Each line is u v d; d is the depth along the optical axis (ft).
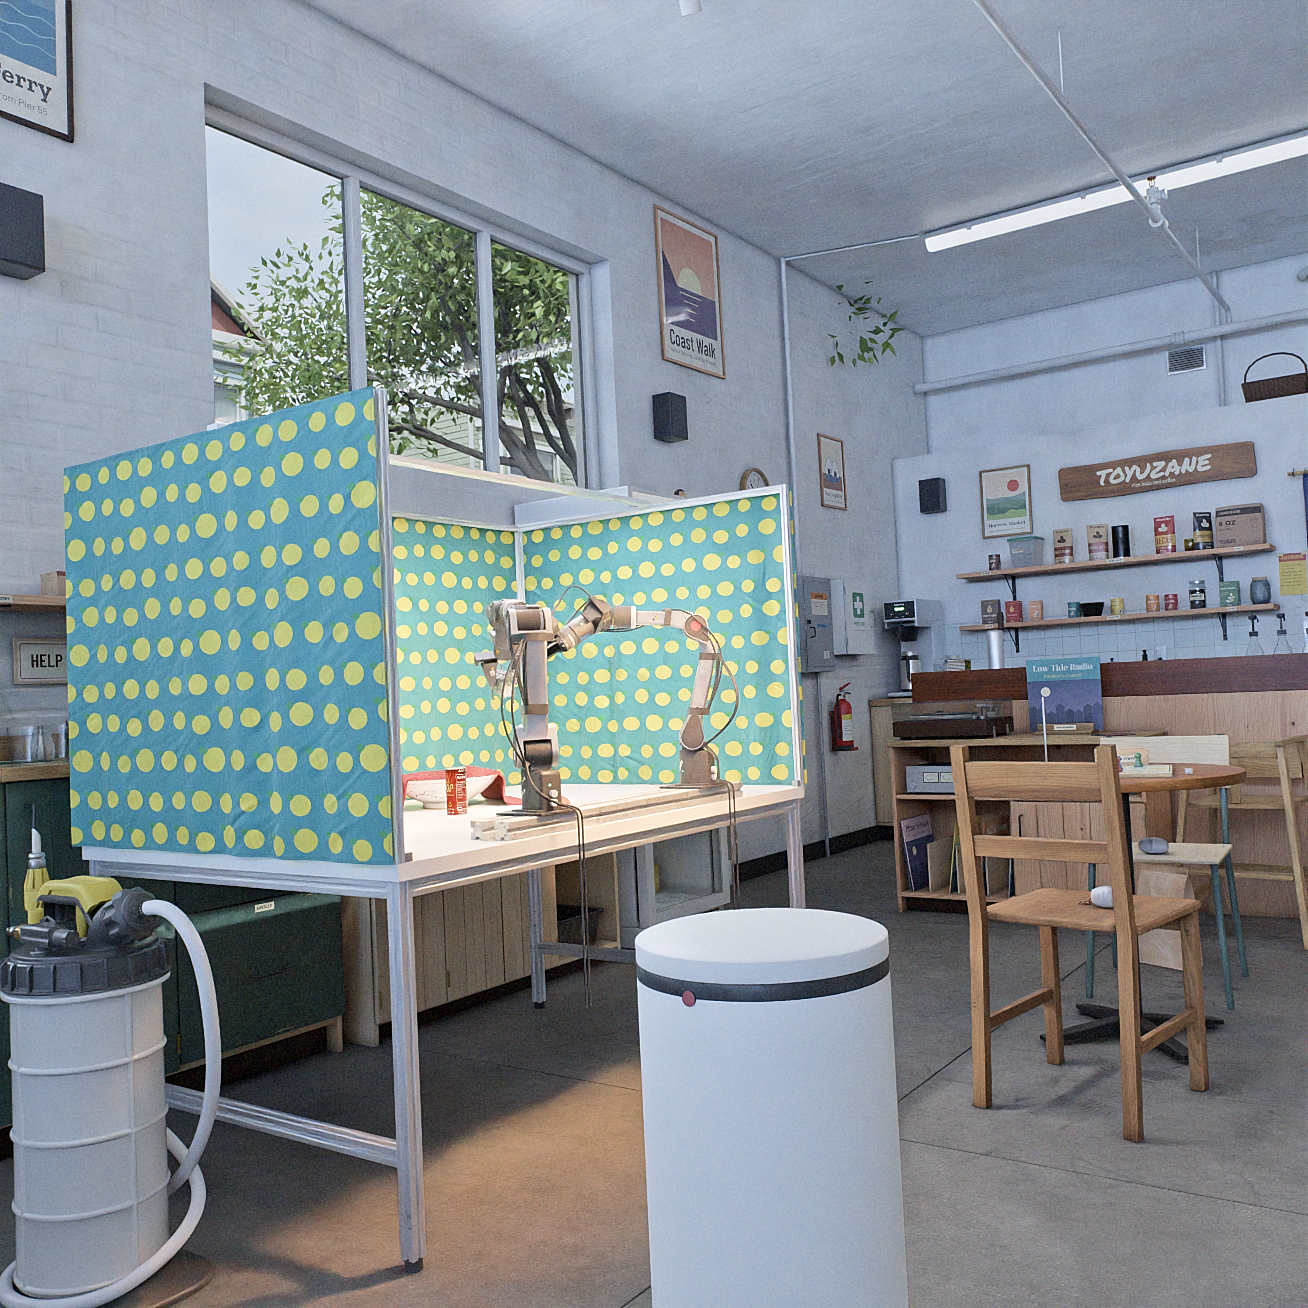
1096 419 26.963
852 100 17.246
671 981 5.052
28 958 6.815
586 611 10.135
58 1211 6.707
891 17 15.138
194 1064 10.491
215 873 8.221
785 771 11.574
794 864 11.280
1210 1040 10.840
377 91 15.089
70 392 11.566
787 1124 4.853
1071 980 13.186
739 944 5.073
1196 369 25.748
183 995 10.374
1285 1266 6.721
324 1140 7.595
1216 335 24.942
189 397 12.627
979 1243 7.167
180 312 12.601
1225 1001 12.075
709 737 12.034
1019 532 25.682
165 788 8.431
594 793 11.637
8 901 9.231
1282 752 14.463
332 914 11.726
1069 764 8.874
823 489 24.393
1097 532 24.327
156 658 8.496
